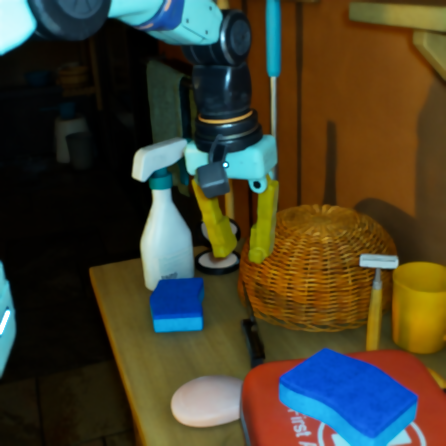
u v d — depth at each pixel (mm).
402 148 824
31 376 1920
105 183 3700
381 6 542
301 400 490
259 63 1254
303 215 822
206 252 961
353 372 503
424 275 727
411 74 774
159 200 832
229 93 545
